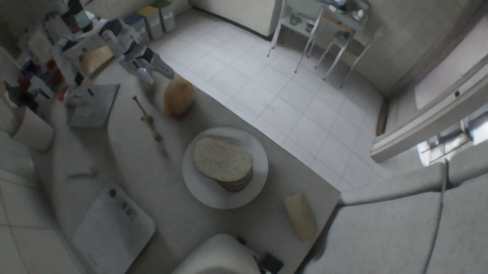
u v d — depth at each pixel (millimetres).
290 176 405
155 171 383
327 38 1873
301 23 1475
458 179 114
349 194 395
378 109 1715
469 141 872
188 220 348
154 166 387
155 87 477
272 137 1443
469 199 82
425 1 717
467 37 493
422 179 185
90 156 376
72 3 388
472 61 459
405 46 1219
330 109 1621
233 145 420
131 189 359
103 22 210
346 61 1932
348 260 233
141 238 304
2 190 153
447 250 80
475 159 91
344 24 1161
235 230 348
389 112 1633
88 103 421
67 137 388
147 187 366
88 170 361
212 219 354
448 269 64
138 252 291
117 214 316
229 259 179
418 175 199
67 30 479
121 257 279
